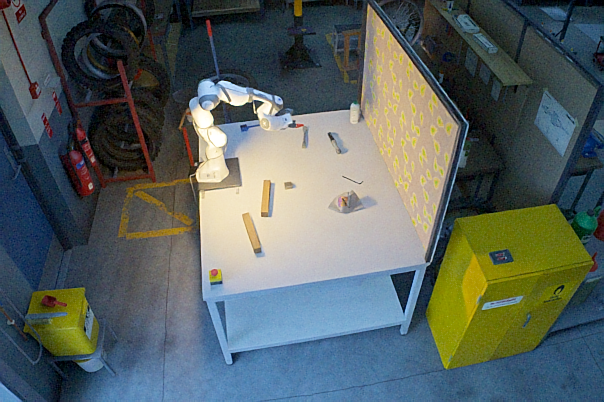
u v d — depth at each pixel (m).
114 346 3.210
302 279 2.593
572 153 2.535
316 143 3.474
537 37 2.723
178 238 3.962
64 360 2.816
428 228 2.626
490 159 3.351
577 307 3.117
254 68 6.051
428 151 2.479
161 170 4.609
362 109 3.719
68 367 3.073
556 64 2.577
